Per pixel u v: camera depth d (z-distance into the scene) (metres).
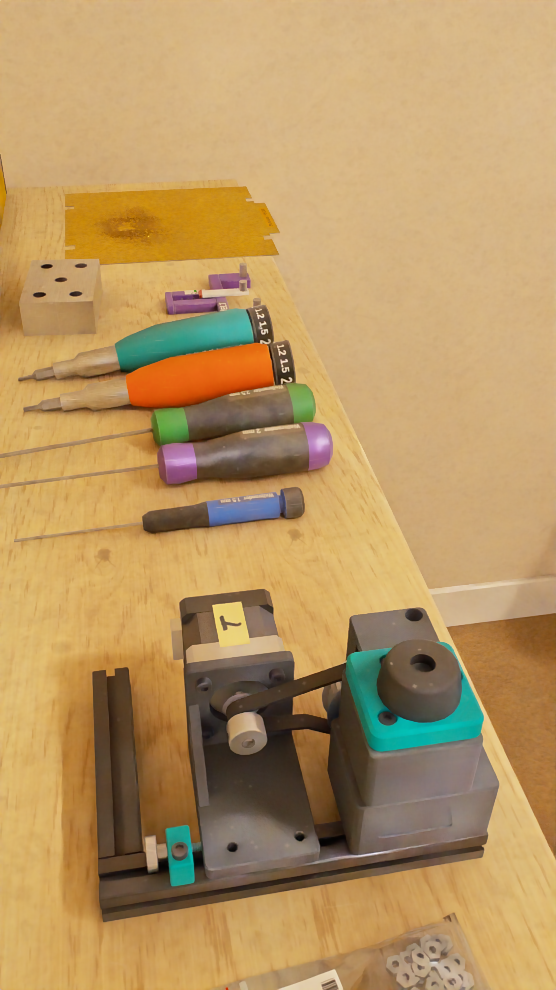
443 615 1.432
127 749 0.341
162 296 0.699
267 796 0.319
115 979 0.288
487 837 0.316
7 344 0.630
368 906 0.309
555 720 1.306
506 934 0.302
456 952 0.297
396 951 0.297
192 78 0.900
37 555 0.452
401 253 1.057
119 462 0.518
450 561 1.379
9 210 0.843
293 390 0.532
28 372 0.600
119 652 0.401
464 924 0.305
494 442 1.254
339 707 0.315
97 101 0.896
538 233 1.075
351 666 0.295
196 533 0.468
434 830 0.307
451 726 0.276
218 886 0.302
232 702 0.319
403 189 1.010
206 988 0.287
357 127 0.960
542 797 1.202
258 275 0.734
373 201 1.012
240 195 0.887
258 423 0.528
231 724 0.311
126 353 0.585
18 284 0.711
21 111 0.889
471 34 0.925
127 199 0.871
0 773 0.349
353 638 0.320
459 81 0.951
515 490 1.316
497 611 1.450
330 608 0.426
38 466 0.514
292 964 0.293
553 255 1.096
